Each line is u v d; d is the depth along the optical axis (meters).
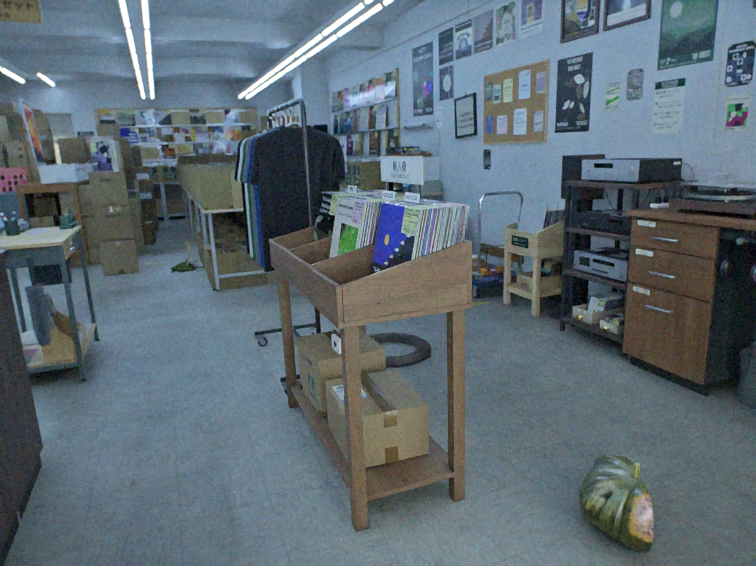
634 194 2.893
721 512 1.821
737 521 1.776
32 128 6.911
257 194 2.805
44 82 10.243
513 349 3.345
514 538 1.738
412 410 1.955
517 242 4.042
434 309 1.717
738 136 2.834
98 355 3.515
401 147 6.015
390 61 6.727
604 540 1.714
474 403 2.661
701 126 3.018
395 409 1.937
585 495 1.713
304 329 3.876
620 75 3.491
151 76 7.848
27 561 1.718
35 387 3.051
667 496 1.914
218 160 9.639
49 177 6.404
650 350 2.855
